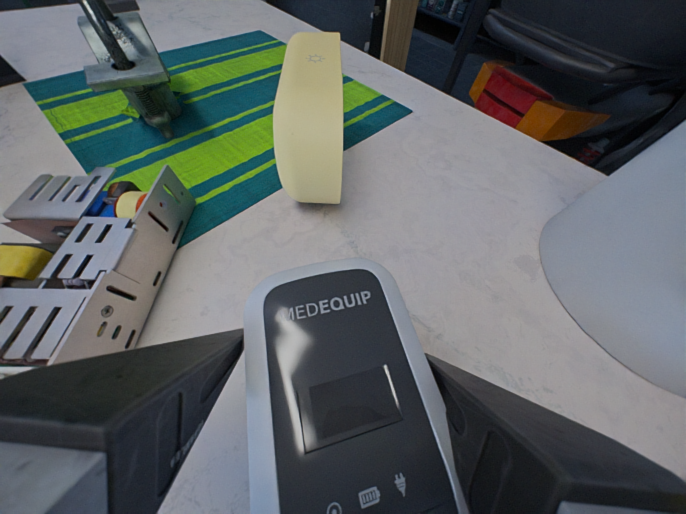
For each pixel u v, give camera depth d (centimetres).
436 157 22.4
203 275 14.5
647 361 12.3
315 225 17.1
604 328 13.3
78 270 10.7
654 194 11.1
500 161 22.9
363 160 21.4
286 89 12.2
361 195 19.1
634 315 11.9
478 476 5.5
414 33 247.3
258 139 21.7
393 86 29.3
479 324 14.2
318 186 13.7
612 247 12.4
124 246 11.3
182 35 32.5
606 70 31.6
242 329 9.0
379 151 22.3
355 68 31.2
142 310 12.4
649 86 57.3
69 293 10.1
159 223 14.1
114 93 23.8
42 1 216.4
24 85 23.3
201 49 30.5
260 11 39.9
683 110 69.2
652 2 26.8
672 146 11.2
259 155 20.5
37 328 9.3
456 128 25.4
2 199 16.2
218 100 24.5
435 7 227.3
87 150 19.2
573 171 22.9
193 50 30.1
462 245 17.2
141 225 12.2
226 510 9.4
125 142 20.1
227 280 14.4
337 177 13.2
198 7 38.6
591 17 31.2
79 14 33.5
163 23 34.1
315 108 11.8
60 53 27.3
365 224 17.5
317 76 12.8
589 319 13.8
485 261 16.6
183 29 33.6
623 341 12.8
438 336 13.6
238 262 15.1
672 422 12.2
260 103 24.9
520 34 35.9
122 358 5.2
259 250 15.7
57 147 19.3
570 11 32.6
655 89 51.2
